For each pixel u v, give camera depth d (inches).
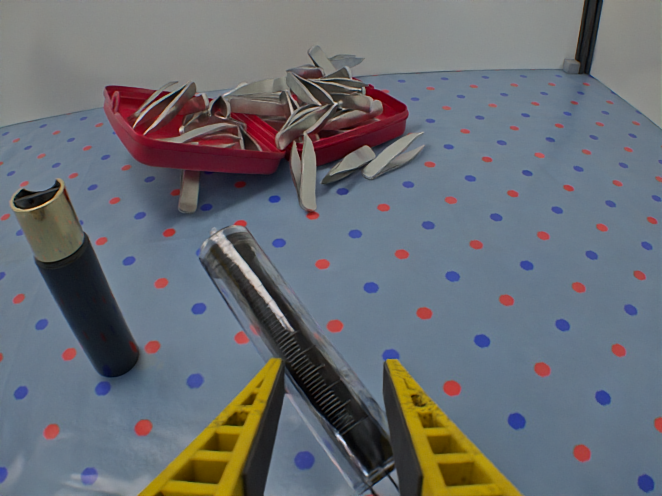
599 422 9.65
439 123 20.63
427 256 14.20
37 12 20.24
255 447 4.13
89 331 10.08
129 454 9.71
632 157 18.26
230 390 10.99
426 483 3.47
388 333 12.10
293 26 22.93
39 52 21.53
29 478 9.10
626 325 11.69
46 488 8.95
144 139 13.89
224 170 15.83
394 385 5.69
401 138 17.90
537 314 12.26
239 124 18.72
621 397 10.06
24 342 12.14
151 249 14.99
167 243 15.18
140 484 9.17
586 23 23.61
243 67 23.94
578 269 13.44
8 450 9.59
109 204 17.04
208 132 15.89
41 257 8.74
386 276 13.65
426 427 4.82
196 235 15.42
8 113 23.20
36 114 23.58
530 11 23.57
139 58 22.77
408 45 24.26
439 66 25.20
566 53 25.34
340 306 12.87
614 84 23.39
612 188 16.55
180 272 14.13
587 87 23.95
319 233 15.23
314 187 16.24
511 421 9.96
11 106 22.99
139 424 10.30
